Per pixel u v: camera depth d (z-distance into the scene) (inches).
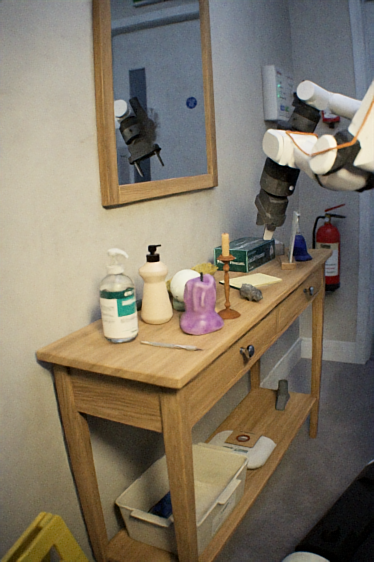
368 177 35.61
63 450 44.17
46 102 38.91
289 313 59.16
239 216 77.33
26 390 39.70
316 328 75.52
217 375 41.72
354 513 50.73
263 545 56.62
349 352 109.02
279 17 90.05
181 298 47.80
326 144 35.06
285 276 59.43
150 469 53.31
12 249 37.46
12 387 38.24
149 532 46.69
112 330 40.04
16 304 38.28
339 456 74.62
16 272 38.05
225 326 43.33
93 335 42.56
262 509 63.76
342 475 69.61
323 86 97.32
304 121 58.18
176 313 47.57
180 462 37.16
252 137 80.15
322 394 95.90
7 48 34.06
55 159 40.81
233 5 70.31
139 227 53.22
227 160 71.97
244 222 79.31
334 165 34.49
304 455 75.93
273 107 82.93
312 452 76.54
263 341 51.48
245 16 74.75
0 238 36.23
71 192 43.11
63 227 42.61
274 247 69.10
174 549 45.98
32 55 36.58
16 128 36.36
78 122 42.86
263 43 82.61
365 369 105.40
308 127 58.62
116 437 51.88
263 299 50.64
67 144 41.93
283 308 56.83
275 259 69.02
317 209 105.04
